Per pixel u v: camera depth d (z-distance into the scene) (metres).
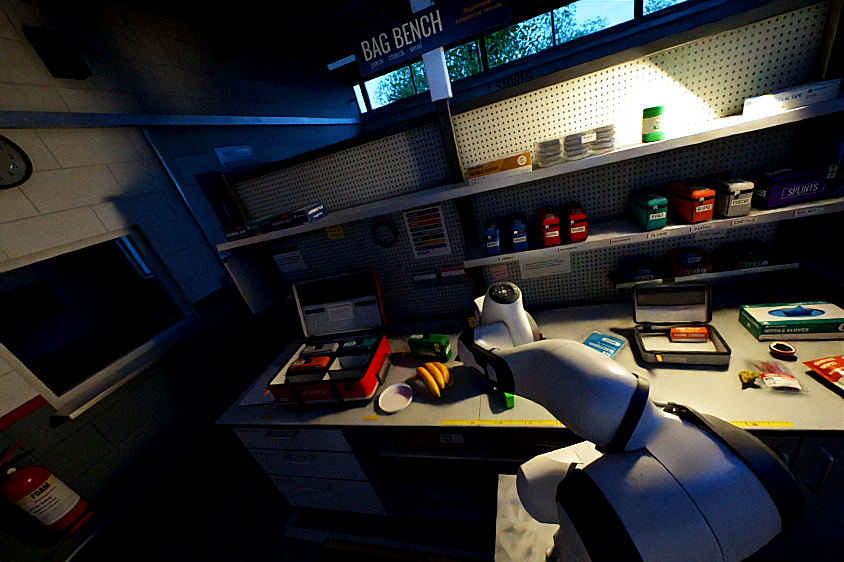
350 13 3.613
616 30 4.364
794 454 0.873
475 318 1.526
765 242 1.254
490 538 1.493
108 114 1.979
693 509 0.258
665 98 1.109
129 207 2.059
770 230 1.231
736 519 0.253
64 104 1.821
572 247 1.207
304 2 2.561
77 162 1.841
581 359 0.371
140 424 1.954
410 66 5.140
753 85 1.044
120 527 1.793
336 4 2.522
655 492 0.271
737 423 0.845
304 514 1.841
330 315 1.597
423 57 1.181
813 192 1.008
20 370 1.557
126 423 1.890
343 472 1.462
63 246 1.766
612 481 0.291
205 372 2.381
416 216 1.520
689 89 1.084
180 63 2.533
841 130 1.020
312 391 1.296
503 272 1.563
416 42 1.159
